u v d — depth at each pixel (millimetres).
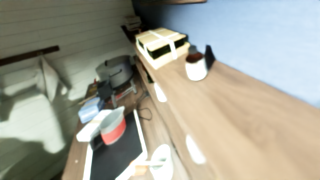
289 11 214
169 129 374
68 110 1093
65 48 1121
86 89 1188
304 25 202
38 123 978
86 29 1235
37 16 1030
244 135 184
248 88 272
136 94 985
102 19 1335
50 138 1009
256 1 257
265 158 156
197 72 311
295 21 211
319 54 195
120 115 664
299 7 202
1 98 879
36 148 957
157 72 380
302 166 145
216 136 188
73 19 1178
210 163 159
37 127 971
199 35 466
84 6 1244
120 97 910
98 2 1329
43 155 976
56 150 1023
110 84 842
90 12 1271
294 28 214
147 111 816
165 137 646
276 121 198
